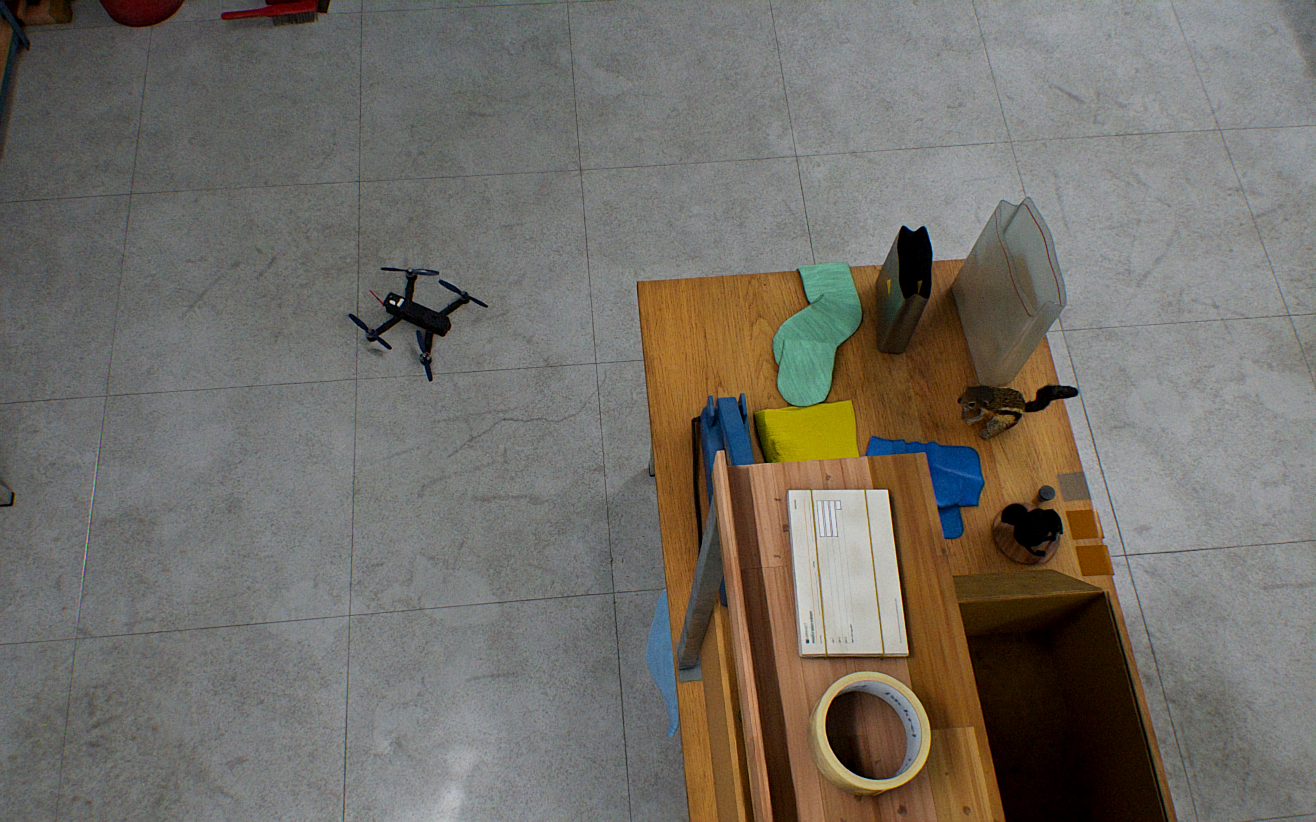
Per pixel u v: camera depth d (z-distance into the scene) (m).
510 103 3.103
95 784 2.341
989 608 1.526
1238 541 2.607
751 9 3.260
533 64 3.161
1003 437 1.830
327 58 3.155
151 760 2.364
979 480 1.786
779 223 2.954
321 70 3.137
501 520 2.595
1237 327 2.844
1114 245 2.941
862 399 1.854
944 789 0.901
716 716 1.392
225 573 2.533
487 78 3.138
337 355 2.767
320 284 2.851
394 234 2.918
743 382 1.864
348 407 2.709
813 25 3.238
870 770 0.906
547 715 2.413
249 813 2.323
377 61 3.155
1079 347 2.813
